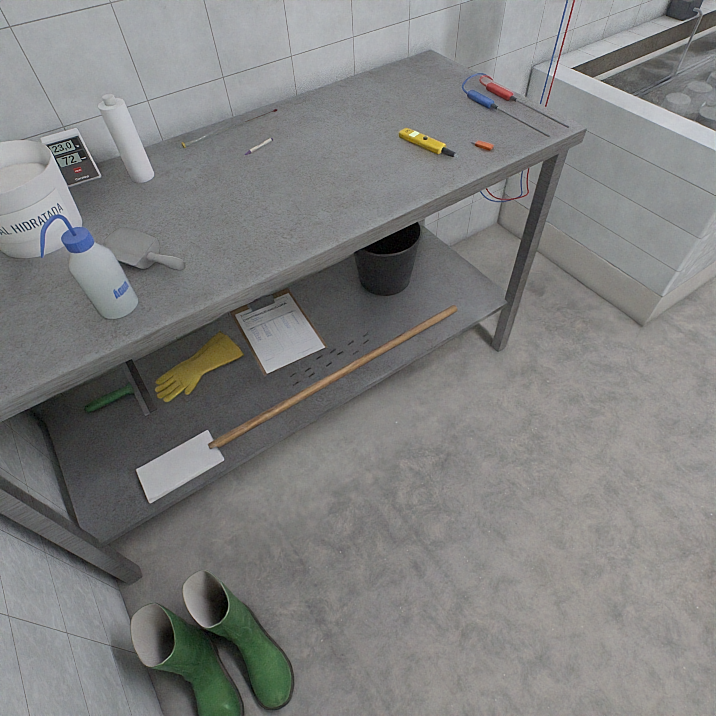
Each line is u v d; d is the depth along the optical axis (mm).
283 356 1609
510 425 1736
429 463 1658
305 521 1553
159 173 1165
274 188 1112
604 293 2070
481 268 2228
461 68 1452
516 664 1302
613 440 1687
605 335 1968
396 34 1441
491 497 1580
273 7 1203
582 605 1381
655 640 1324
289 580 1448
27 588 973
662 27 2025
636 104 1647
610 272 1993
